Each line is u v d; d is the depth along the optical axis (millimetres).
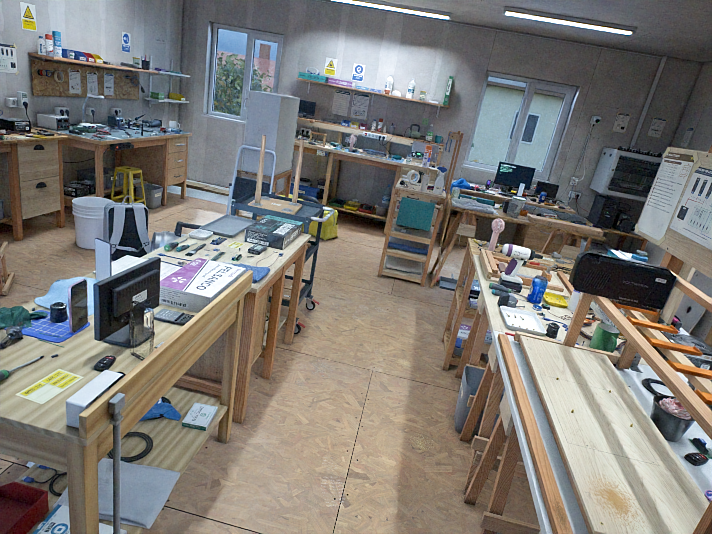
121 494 1498
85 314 1365
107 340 1311
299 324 3041
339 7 5617
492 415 1961
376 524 1807
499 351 1600
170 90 6016
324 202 5791
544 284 2048
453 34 5506
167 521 1666
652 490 1005
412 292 4134
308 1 5652
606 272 1421
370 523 1806
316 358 2846
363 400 2533
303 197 5257
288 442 2138
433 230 4130
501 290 2155
